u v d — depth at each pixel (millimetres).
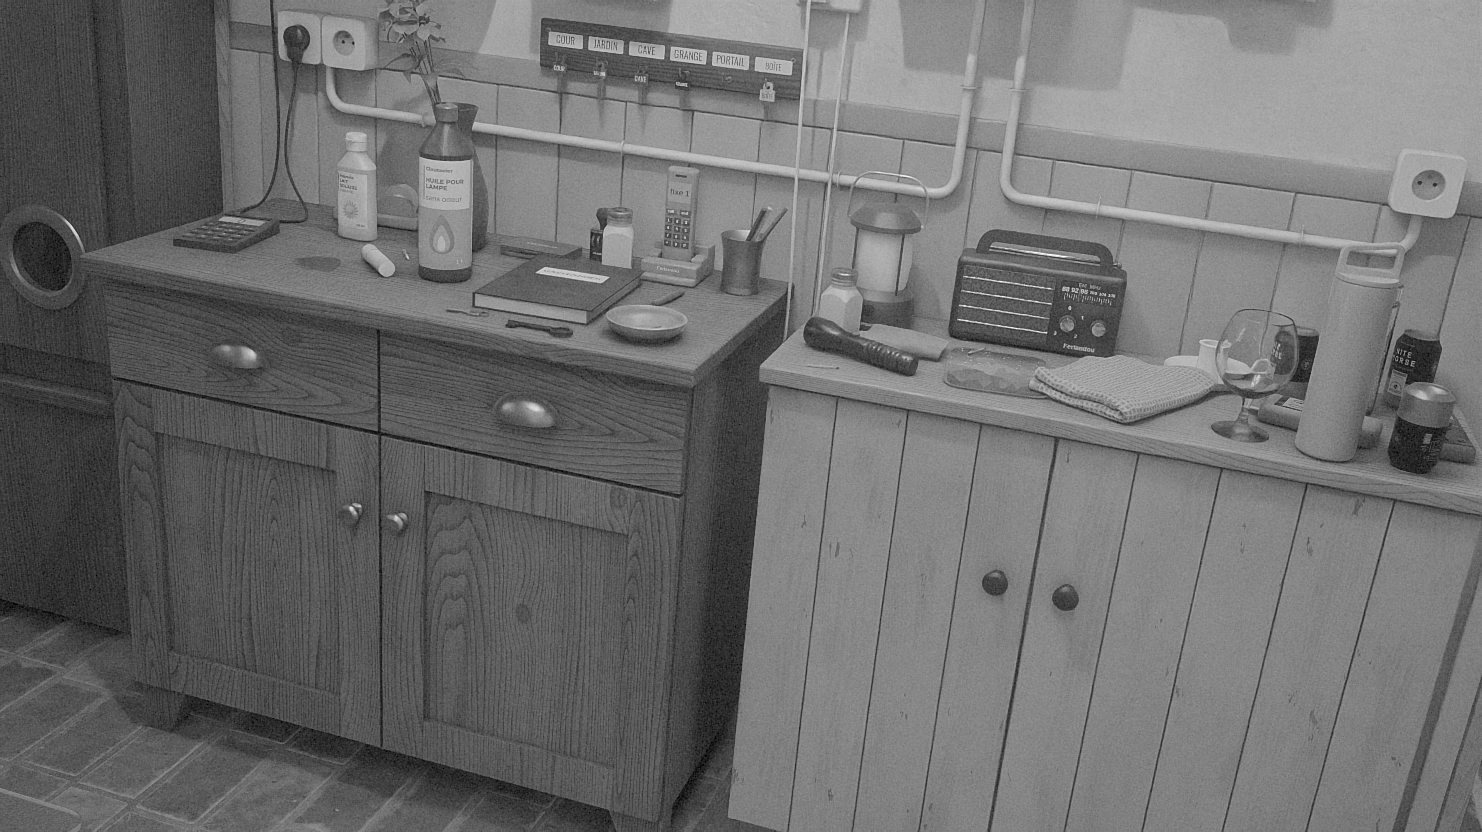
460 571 2076
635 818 2136
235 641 2253
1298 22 1933
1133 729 1930
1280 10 1935
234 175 2502
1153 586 1858
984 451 1870
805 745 2098
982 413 1839
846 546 1975
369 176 2223
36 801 2175
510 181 2359
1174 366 1976
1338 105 1950
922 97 2118
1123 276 2025
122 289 2092
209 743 2365
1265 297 2051
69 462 2498
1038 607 1916
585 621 2036
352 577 2130
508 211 2377
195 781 2264
